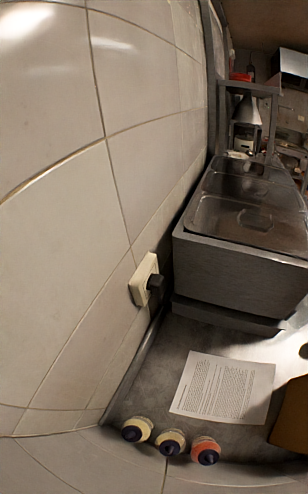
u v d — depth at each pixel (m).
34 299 0.148
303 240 0.337
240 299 0.439
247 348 0.496
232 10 0.653
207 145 0.756
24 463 0.053
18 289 0.130
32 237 0.138
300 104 2.211
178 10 0.190
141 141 0.261
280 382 0.386
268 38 1.114
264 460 0.199
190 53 0.331
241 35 1.287
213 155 0.784
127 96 0.195
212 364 0.478
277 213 0.412
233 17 0.806
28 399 0.131
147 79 0.218
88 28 0.089
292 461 0.152
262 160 1.650
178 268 0.452
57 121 0.124
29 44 0.056
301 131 2.599
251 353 0.481
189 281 0.471
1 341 0.111
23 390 0.127
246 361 0.465
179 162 0.450
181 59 0.297
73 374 0.217
